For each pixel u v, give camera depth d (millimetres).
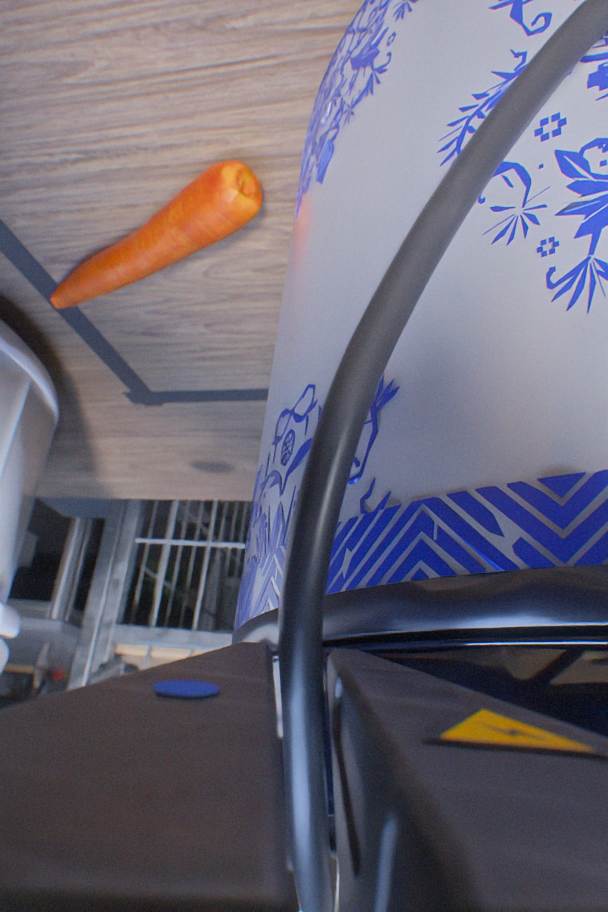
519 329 113
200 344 450
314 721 81
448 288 127
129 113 292
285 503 151
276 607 139
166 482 689
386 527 118
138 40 261
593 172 117
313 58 260
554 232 116
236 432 565
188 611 4630
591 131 120
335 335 154
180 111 288
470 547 104
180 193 315
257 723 52
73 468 682
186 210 309
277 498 157
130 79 277
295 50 258
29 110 296
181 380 497
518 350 111
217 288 394
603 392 100
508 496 102
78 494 753
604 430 98
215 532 3578
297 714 81
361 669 77
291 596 78
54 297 401
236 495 700
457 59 151
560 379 105
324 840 88
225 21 251
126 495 738
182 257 338
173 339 448
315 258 178
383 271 145
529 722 58
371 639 116
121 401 538
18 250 383
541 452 102
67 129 303
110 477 694
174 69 271
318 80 268
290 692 80
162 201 337
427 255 85
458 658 100
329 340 156
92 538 3051
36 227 364
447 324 124
